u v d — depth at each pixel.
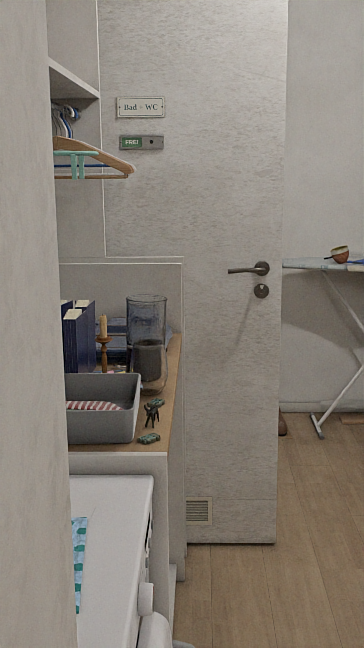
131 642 0.891
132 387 1.520
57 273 0.510
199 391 2.450
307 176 3.678
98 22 2.183
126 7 2.171
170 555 2.343
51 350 0.489
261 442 2.487
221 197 2.296
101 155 1.909
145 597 0.984
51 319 0.490
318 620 2.157
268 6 2.160
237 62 2.199
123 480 1.232
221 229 2.320
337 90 3.577
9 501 0.382
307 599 2.261
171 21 2.177
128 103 2.233
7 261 0.380
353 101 3.587
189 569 2.435
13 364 0.391
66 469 0.542
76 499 1.164
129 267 2.125
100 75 2.218
